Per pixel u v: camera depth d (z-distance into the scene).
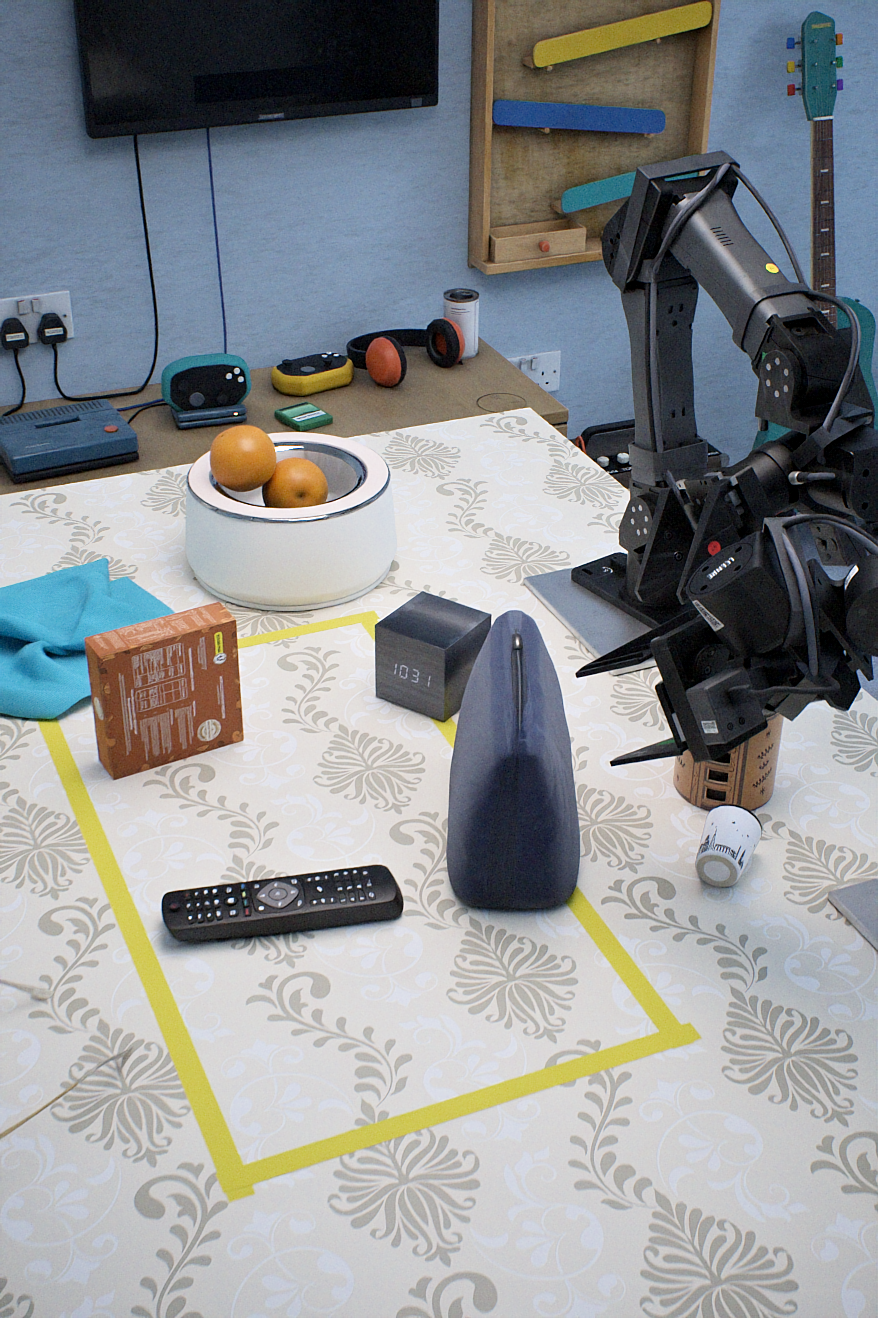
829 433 1.386
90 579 1.758
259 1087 1.193
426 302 3.232
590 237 3.284
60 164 2.834
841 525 1.160
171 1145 1.147
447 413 2.956
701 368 3.565
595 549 1.886
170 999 1.268
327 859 1.413
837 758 1.544
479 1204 1.107
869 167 3.480
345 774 1.516
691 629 1.280
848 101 3.381
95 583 1.746
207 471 1.797
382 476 1.790
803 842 1.437
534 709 1.337
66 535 1.905
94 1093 1.187
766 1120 1.171
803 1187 1.121
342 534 1.732
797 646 1.193
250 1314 1.034
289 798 1.485
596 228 3.280
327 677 1.655
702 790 1.466
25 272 2.901
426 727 1.582
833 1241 1.084
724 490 1.408
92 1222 1.092
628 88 3.159
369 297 3.180
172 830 1.445
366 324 3.205
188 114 2.792
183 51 2.738
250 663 1.676
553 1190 1.117
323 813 1.467
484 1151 1.145
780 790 1.501
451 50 3.004
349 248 3.114
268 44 2.786
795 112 3.345
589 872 1.401
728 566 1.195
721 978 1.293
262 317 3.114
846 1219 1.099
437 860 1.413
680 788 1.489
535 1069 1.210
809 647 1.175
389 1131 1.159
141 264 2.974
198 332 3.079
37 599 1.761
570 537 1.911
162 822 1.454
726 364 3.585
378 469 1.805
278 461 1.862
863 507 1.400
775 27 3.235
